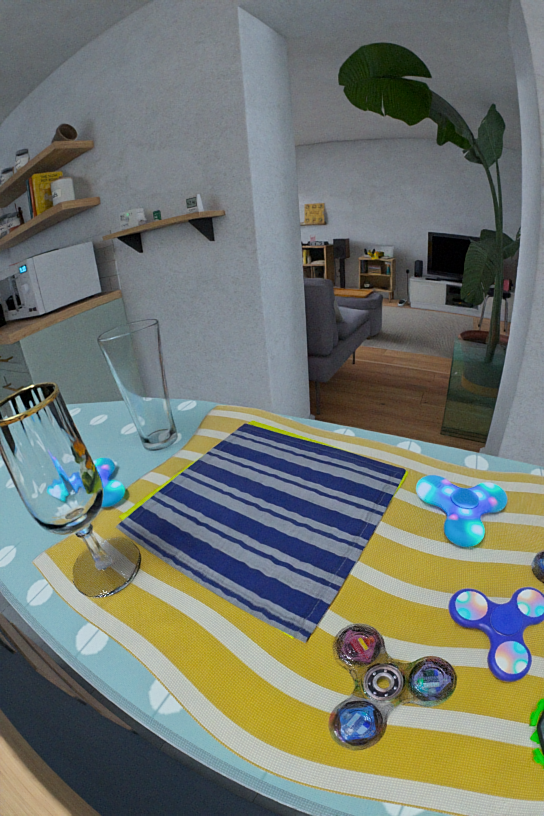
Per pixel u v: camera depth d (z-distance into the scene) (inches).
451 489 11.12
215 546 10.50
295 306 59.41
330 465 13.41
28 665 15.96
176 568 9.85
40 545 10.66
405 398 90.54
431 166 141.36
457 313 165.24
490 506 10.40
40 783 3.71
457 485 12.03
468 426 77.80
